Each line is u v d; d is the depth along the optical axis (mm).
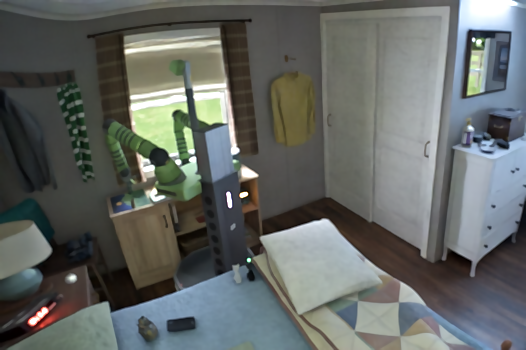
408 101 2849
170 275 2780
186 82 2034
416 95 2769
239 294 1808
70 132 2241
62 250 2278
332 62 3484
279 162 3600
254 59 3128
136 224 2491
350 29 3161
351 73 3290
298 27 3314
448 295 2591
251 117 3167
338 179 3881
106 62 2302
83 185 2476
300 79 3356
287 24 3234
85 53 2234
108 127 1977
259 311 1694
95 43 2194
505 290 2593
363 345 1423
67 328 1312
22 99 2068
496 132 2749
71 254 2155
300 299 1567
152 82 2669
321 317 1568
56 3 1647
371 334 1480
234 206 2306
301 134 3541
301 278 1654
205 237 3198
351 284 1658
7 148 1996
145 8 2434
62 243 2431
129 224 2455
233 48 2893
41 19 2025
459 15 2255
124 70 2419
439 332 1498
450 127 2544
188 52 2785
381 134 3195
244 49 2955
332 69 3510
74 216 2463
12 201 2186
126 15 2362
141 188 2790
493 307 2431
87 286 1724
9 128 1993
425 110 2739
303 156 3775
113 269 2787
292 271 1707
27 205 2115
